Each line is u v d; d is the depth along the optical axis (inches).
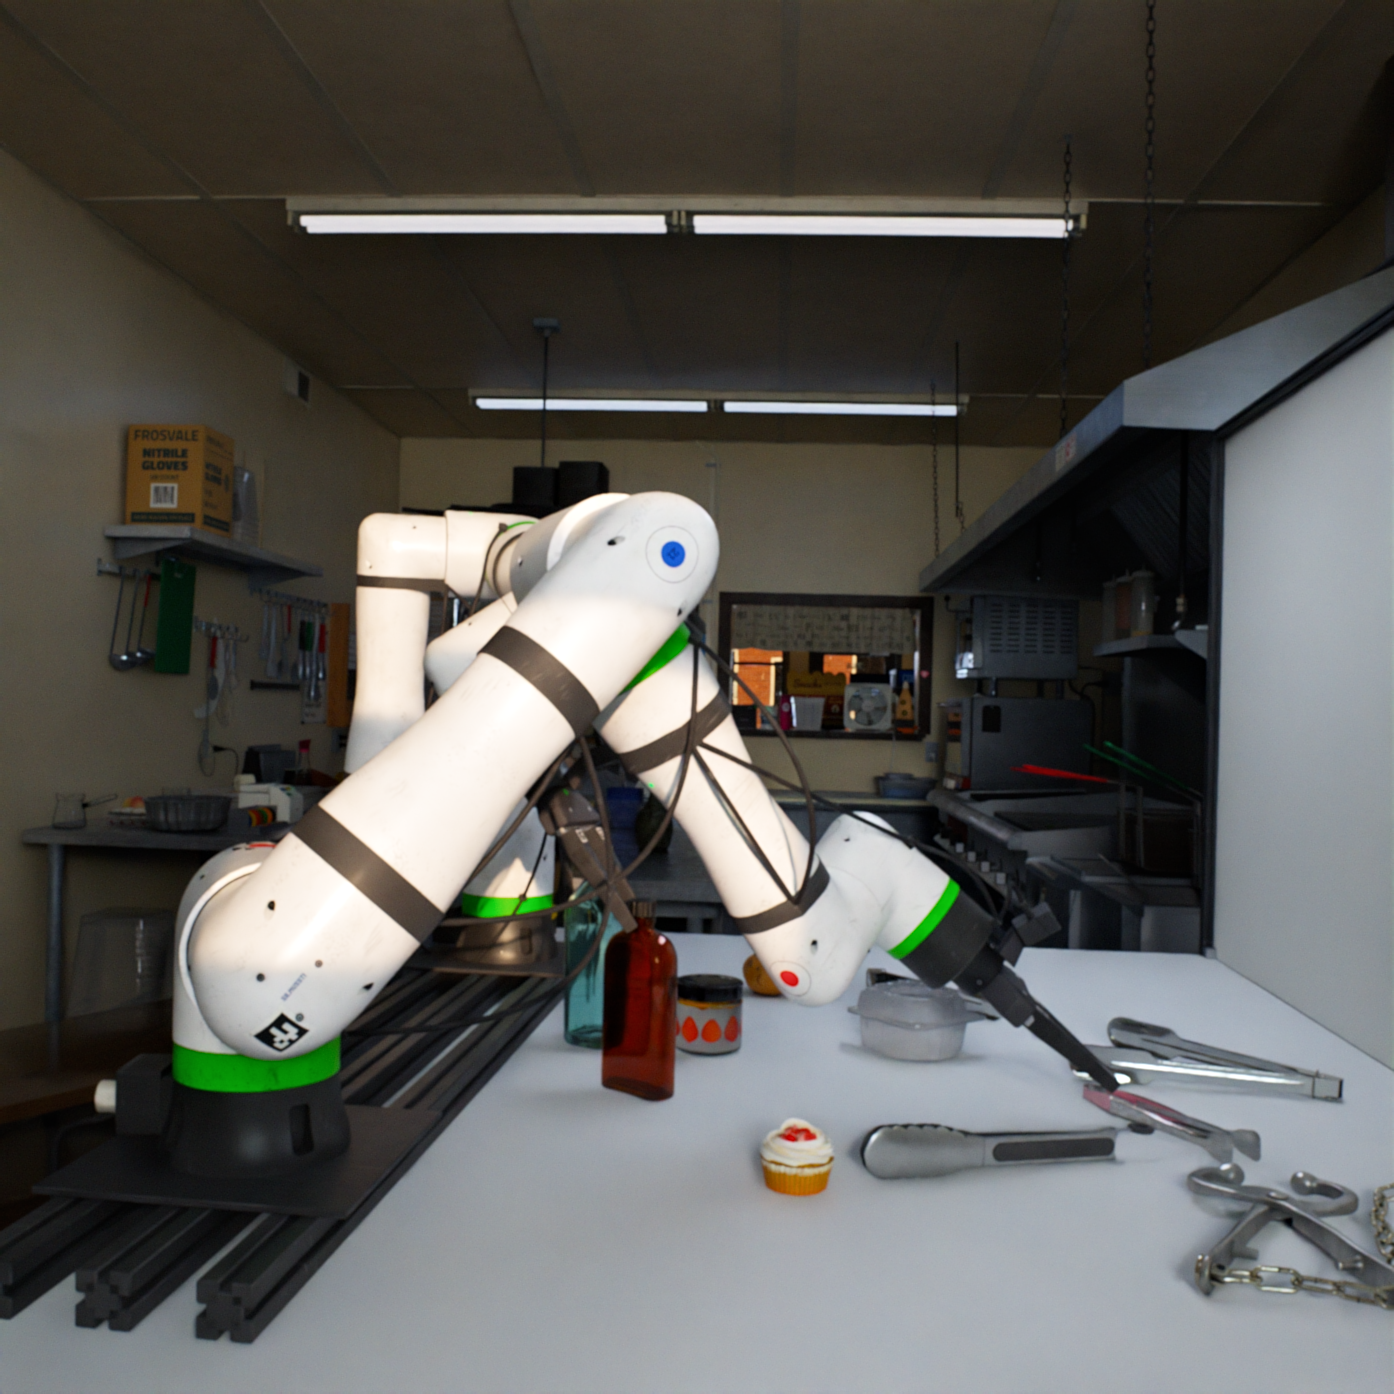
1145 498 199.76
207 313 199.77
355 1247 39.79
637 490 301.30
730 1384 32.29
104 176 153.27
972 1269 39.47
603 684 38.74
